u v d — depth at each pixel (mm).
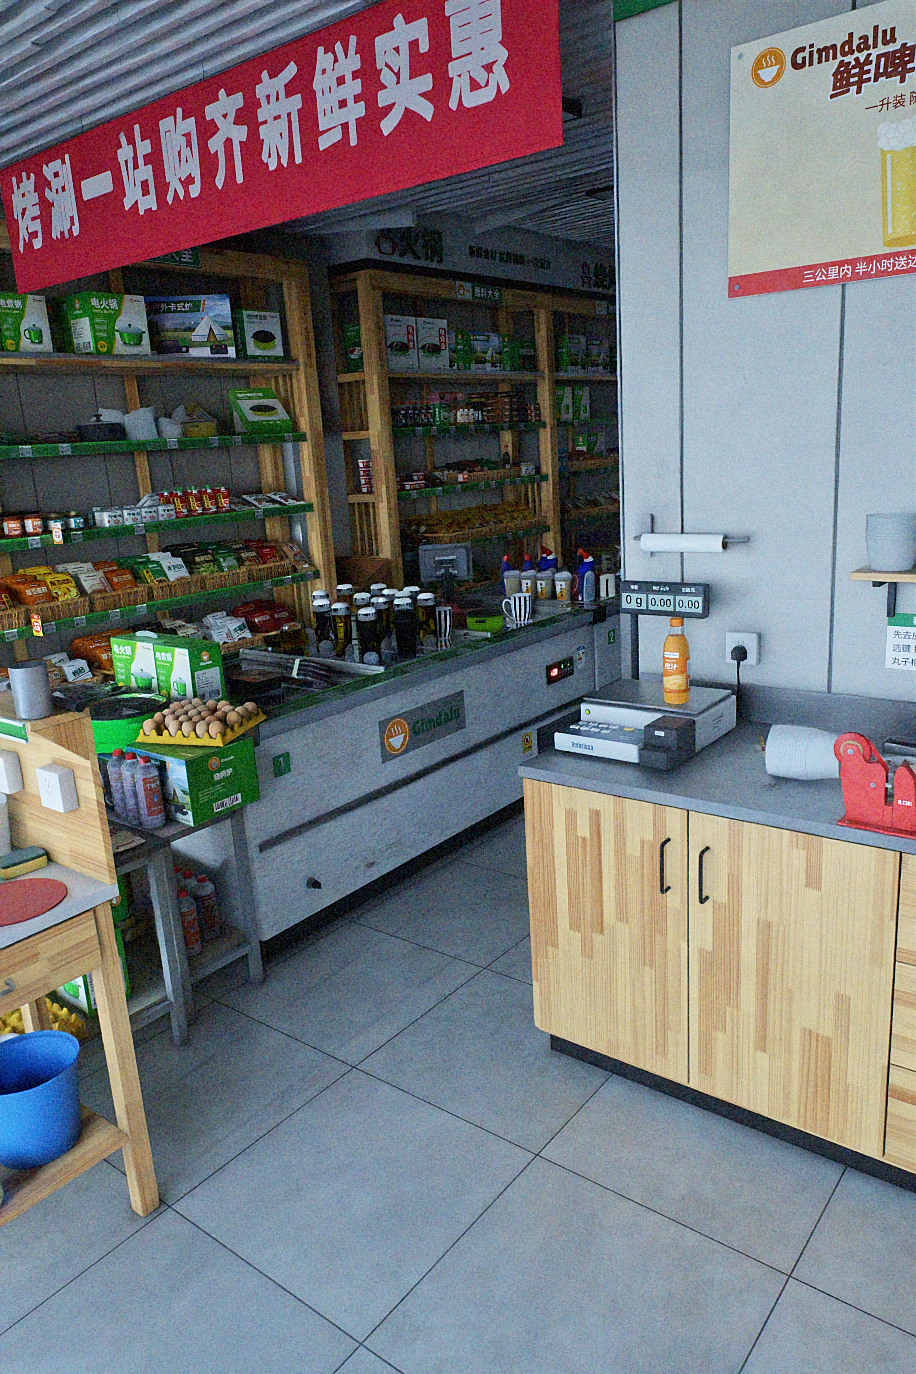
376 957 3208
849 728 2484
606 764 2375
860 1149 2092
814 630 2505
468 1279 1958
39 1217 2190
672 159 2447
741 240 2384
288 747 3148
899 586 2352
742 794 2130
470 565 4640
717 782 2210
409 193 4921
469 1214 2122
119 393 5140
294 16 2881
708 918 2192
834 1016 2057
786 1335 1796
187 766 2695
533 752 4308
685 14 2347
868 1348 1761
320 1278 1982
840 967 2022
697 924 2214
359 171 2868
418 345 6285
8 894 1968
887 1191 2113
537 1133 2354
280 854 3171
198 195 3307
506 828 4195
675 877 2221
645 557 2753
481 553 7786
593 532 8973
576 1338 1816
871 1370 1720
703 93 2364
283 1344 1841
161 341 5074
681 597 2549
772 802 2075
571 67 3339
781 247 2330
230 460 5754
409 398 6921
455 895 3609
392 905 3562
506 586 5101
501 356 7007
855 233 2225
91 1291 1986
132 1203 2186
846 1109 2091
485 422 6942
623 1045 2433
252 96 3055
